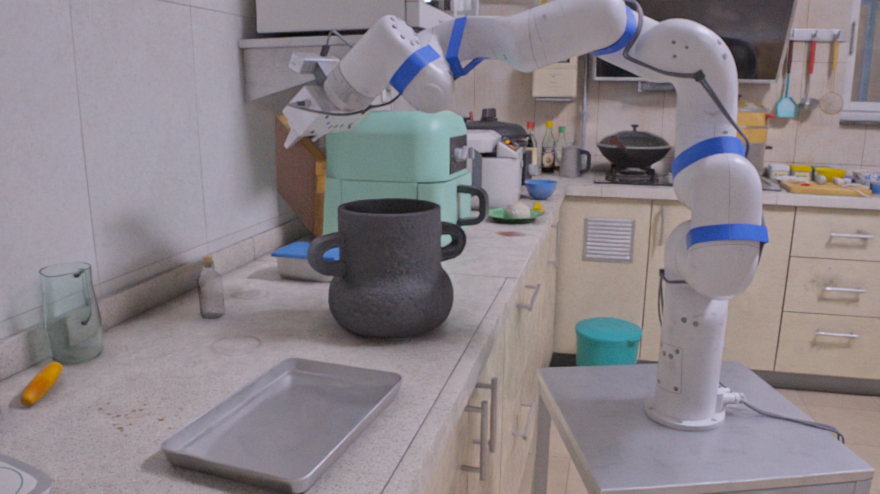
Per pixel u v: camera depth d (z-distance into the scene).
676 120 0.934
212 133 1.284
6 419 0.718
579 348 2.500
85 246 0.975
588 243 2.674
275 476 0.586
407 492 0.604
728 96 0.880
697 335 0.961
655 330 2.694
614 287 2.694
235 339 0.975
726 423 1.004
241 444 0.675
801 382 2.664
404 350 0.937
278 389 0.804
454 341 0.972
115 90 1.014
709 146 0.865
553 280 2.598
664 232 2.593
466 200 1.620
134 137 1.066
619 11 0.882
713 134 0.895
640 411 1.048
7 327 0.843
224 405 0.730
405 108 2.490
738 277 0.864
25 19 0.835
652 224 2.597
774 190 2.507
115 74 1.011
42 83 0.873
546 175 2.937
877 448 2.199
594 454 0.922
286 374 0.842
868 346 2.494
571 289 2.741
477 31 0.982
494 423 1.041
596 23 0.886
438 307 0.972
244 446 0.671
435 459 0.705
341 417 0.735
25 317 0.872
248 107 1.408
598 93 3.076
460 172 1.549
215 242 1.320
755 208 0.846
